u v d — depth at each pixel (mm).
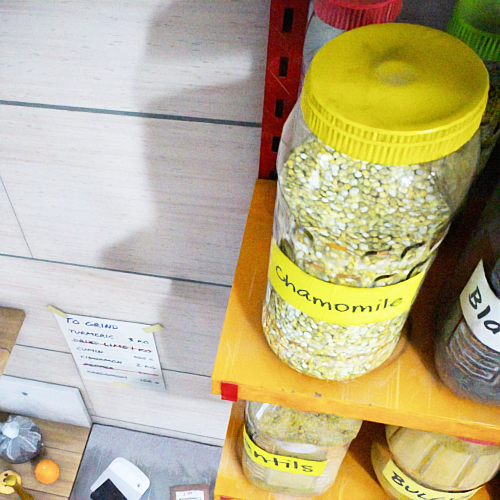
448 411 609
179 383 1386
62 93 777
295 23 606
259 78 695
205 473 1606
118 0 656
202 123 766
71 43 713
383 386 628
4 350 1219
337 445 776
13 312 1262
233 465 995
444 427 623
